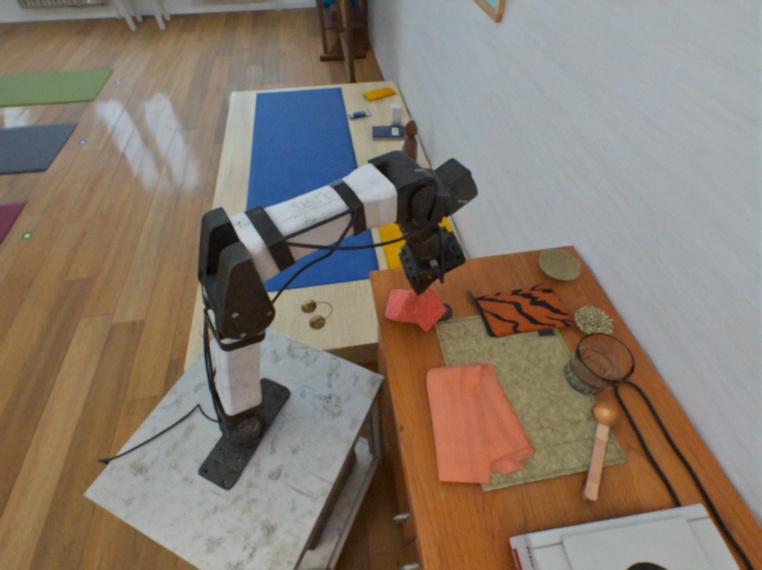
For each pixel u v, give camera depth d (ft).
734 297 1.815
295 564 1.878
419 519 1.792
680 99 1.951
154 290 5.889
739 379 1.844
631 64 2.226
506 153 3.951
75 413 4.692
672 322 2.186
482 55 4.203
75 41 12.081
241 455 2.159
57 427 4.585
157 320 5.546
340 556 3.812
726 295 1.852
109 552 3.820
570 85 2.794
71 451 4.414
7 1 12.719
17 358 5.151
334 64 11.134
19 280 5.995
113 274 6.084
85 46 11.833
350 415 2.338
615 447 1.988
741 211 1.730
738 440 1.891
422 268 1.906
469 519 1.794
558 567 1.421
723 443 1.973
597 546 1.449
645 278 2.339
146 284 5.962
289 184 6.498
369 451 3.913
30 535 3.905
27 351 5.218
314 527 2.001
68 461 4.346
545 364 2.283
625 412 2.104
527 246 3.775
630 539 1.464
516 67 3.519
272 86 10.226
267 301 1.337
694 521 1.518
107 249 6.426
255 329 1.409
